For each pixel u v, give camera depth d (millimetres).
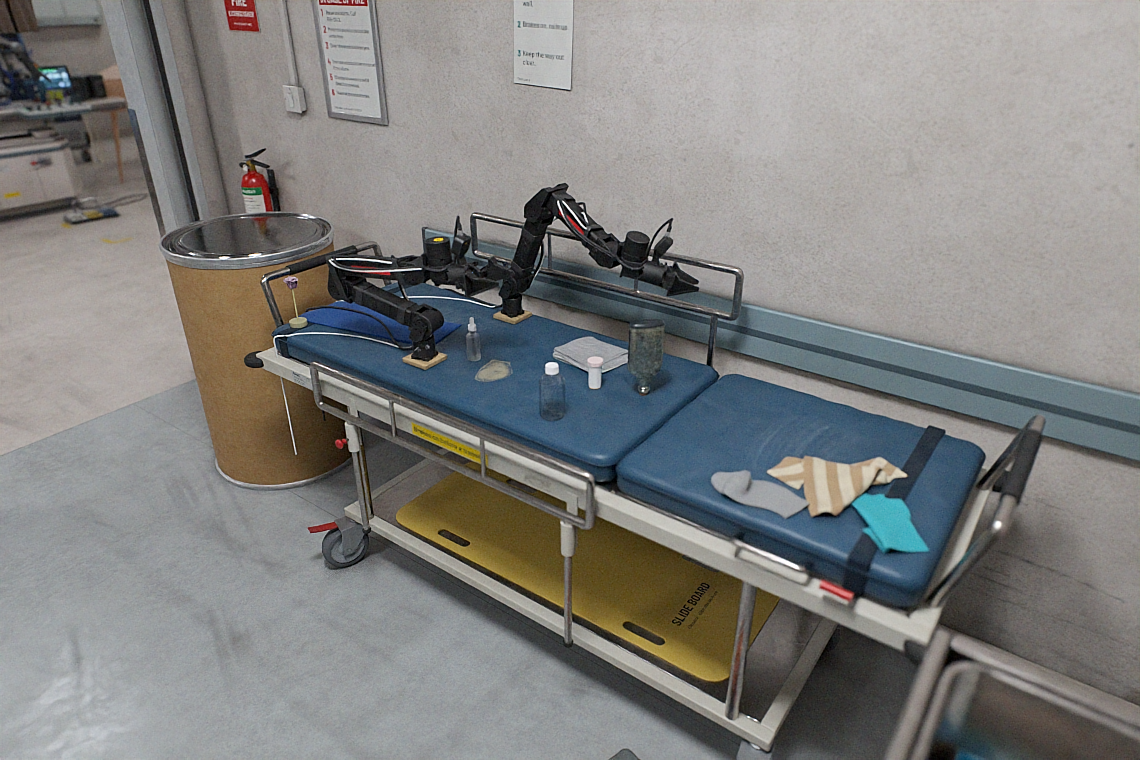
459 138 2513
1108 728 930
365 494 2357
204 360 2682
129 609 2340
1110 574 1817
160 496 2850
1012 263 1692
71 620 2302
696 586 2125
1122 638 1857
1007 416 1798
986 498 1663
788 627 1999
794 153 1883
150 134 3180
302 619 2298
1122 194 1533
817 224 1915
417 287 2588
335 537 2425
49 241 5634
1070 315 1664
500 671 2122
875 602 1386
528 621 2287
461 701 2035
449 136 2536
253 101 3094
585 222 1991
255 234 2709
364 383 1982
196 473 2982
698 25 1906
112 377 3706
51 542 2621
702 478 1591
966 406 1844
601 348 2122
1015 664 1002
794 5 1758
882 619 1347
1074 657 1944
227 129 3275
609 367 2031
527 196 2434
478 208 2580
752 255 2050
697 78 1958
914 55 1654
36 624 2289
